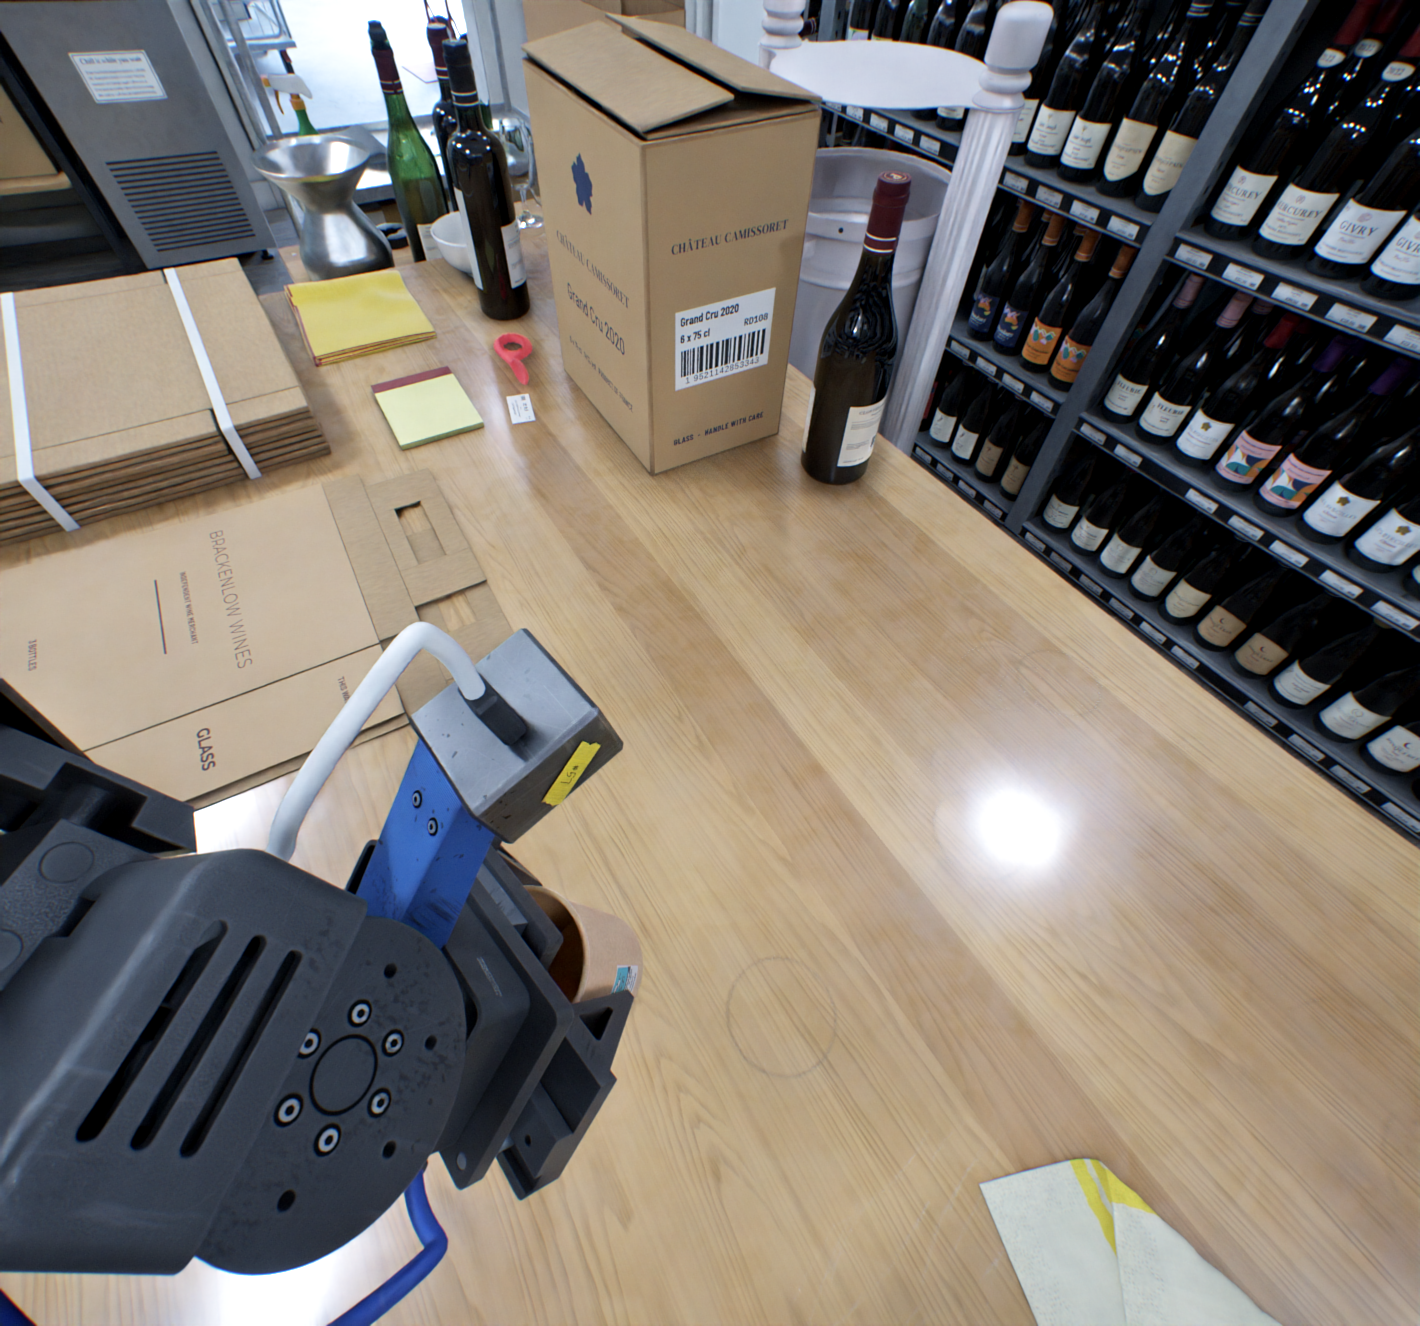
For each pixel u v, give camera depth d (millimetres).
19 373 811
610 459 838
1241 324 1397
